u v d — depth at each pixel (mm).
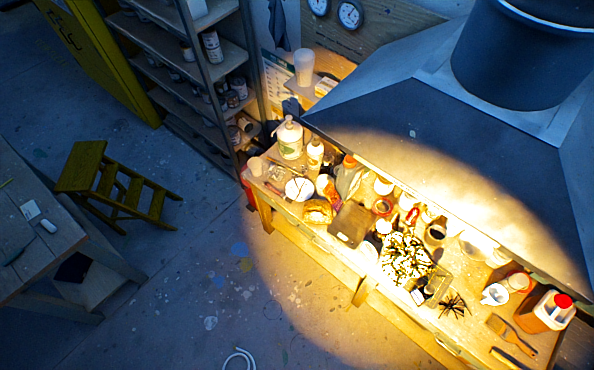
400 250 1601
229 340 2242
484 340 1419
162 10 1725
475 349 1401
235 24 1964
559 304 1311
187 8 1482
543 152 729
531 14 622
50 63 3883
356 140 1016
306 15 1494
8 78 3748
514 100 748
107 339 2256
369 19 1284
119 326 2301
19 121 3381
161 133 3265
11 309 2373
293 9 1558
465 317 1470
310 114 1087
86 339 2258
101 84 3320
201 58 1704
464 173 853
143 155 3118
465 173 851
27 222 1759
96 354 2207
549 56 643
